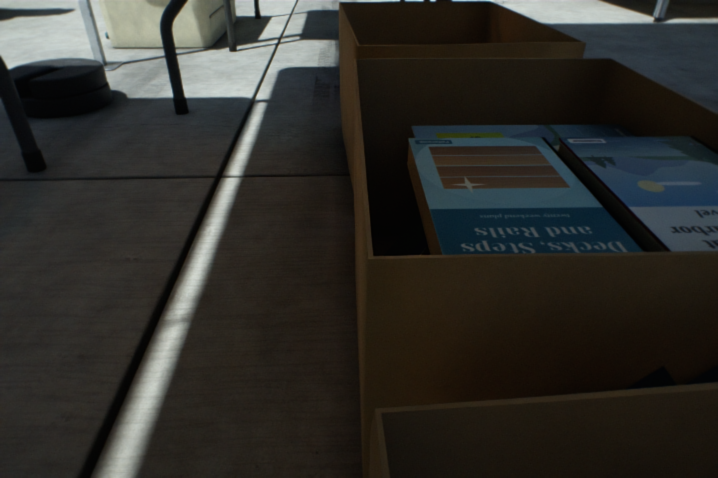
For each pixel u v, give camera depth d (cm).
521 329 24.8
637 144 37.6
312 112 111.0
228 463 39.4
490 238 26.5
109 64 144.9
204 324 52.9
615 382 27.2
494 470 17.5
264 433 41.7
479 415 15.7
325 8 239.9
